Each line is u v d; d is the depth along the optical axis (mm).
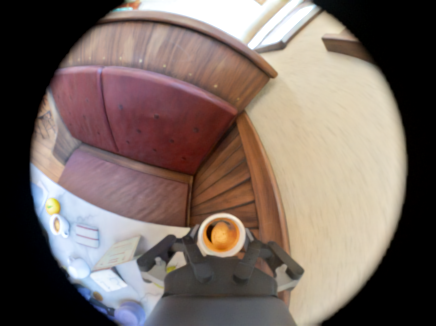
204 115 291
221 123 320
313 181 113
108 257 66
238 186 283
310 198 110
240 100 297
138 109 232
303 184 128
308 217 102
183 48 139
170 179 629
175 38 107
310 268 56
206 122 314
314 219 92
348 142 64
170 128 322
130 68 127
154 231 237
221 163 424
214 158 510
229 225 128
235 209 263
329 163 93
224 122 317
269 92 248
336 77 56
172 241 77
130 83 152
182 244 83
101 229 129
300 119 150
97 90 111
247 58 172
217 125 327
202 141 390
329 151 94
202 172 632
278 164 187
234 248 107
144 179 520
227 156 391
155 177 570
